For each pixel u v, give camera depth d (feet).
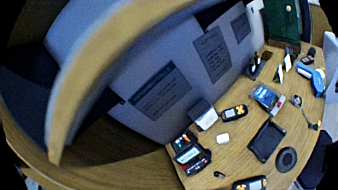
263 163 0.577
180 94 1.253
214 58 1.203
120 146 0.882
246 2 0.865
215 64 1.251
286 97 0.753
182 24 0.880
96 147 0.606
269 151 0.594
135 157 0.931
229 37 1.146
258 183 0.427
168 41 0.922
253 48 1.456
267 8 0.793
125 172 0.648
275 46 1.256
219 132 1.238
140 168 0.840
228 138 1.002
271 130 0.717
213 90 1.461
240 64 1.472
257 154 0.657
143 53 0.891
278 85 0.935
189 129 1.531
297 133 0.414
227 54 1.255
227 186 0.662
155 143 1.569
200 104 1.324
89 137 0.611
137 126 1.240
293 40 0.690
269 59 1.271
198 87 1.321
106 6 0.527
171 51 0.982
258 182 0.435
